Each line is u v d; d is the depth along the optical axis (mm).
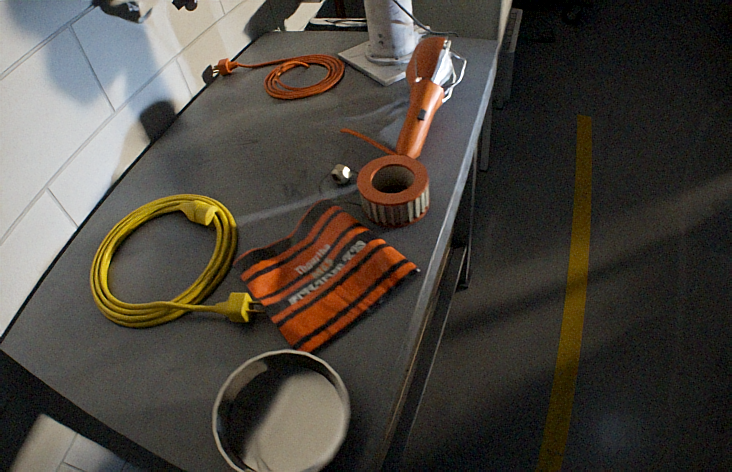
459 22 1473
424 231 628
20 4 531
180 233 693
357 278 575
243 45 1108
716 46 2536
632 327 1401
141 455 993
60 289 653
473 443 1256
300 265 612
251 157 791
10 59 544
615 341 1382
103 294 615
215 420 447
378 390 491
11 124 576
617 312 1448
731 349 1261
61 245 720
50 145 659
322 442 448
